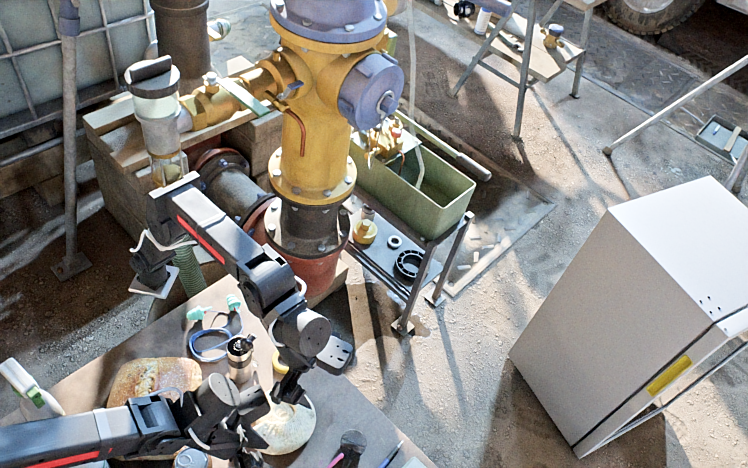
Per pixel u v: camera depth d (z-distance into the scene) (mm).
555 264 2554
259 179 2341
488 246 2549
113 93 2196
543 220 2741
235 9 3596
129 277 2137
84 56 2031
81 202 2340
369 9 1269
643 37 4369
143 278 1205
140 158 1846
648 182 3090
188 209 855
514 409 2034
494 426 1977
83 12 1926
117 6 2008
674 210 1589
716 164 3334
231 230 839
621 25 4393
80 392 1064
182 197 870
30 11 1795
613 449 1990
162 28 1760
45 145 2109
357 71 1277
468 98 3357
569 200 2874
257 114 1088
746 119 3760
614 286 1591
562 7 4475
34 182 2170
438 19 3287
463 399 2027
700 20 4813
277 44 3401
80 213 2300
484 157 2991
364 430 1109
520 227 2673
